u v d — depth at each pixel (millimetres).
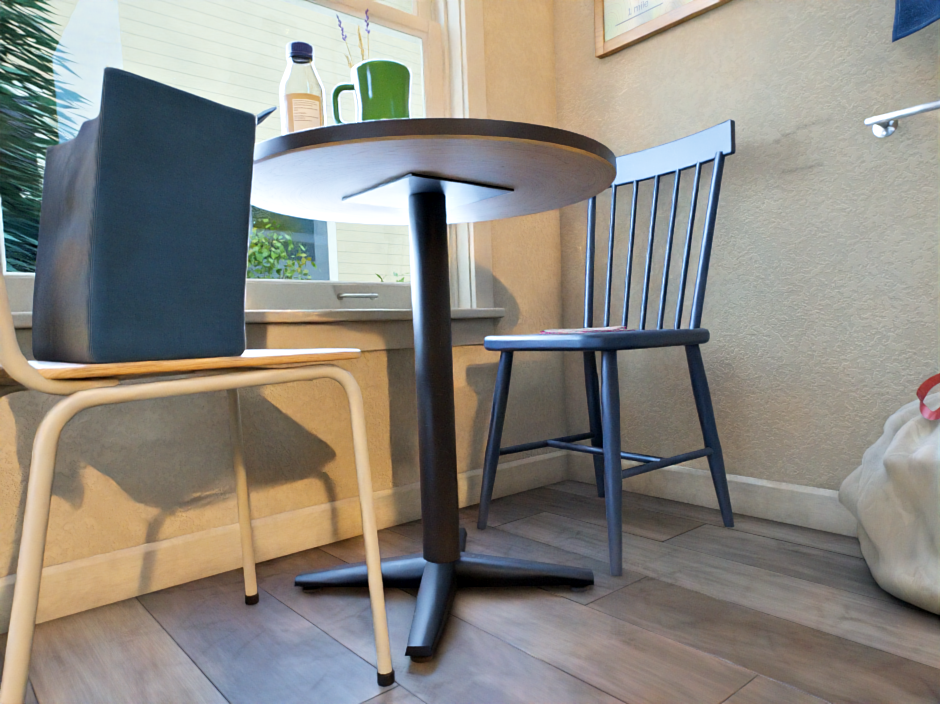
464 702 822
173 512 1263
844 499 1107
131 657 980
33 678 936
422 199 1122
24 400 1111
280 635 1026
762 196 1501
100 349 652
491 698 828
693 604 1080
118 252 664
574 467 1968
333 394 1482
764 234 1502
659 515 1581
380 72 900
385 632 867
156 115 687
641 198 1747
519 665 905
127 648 1010
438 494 1142
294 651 972
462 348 1728
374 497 1543
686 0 1600
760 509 1535
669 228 1551
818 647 931
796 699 807
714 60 1573
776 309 1490
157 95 687
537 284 1911
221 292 731
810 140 1417
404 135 825
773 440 1512
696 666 888
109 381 659
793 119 1441
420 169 982
